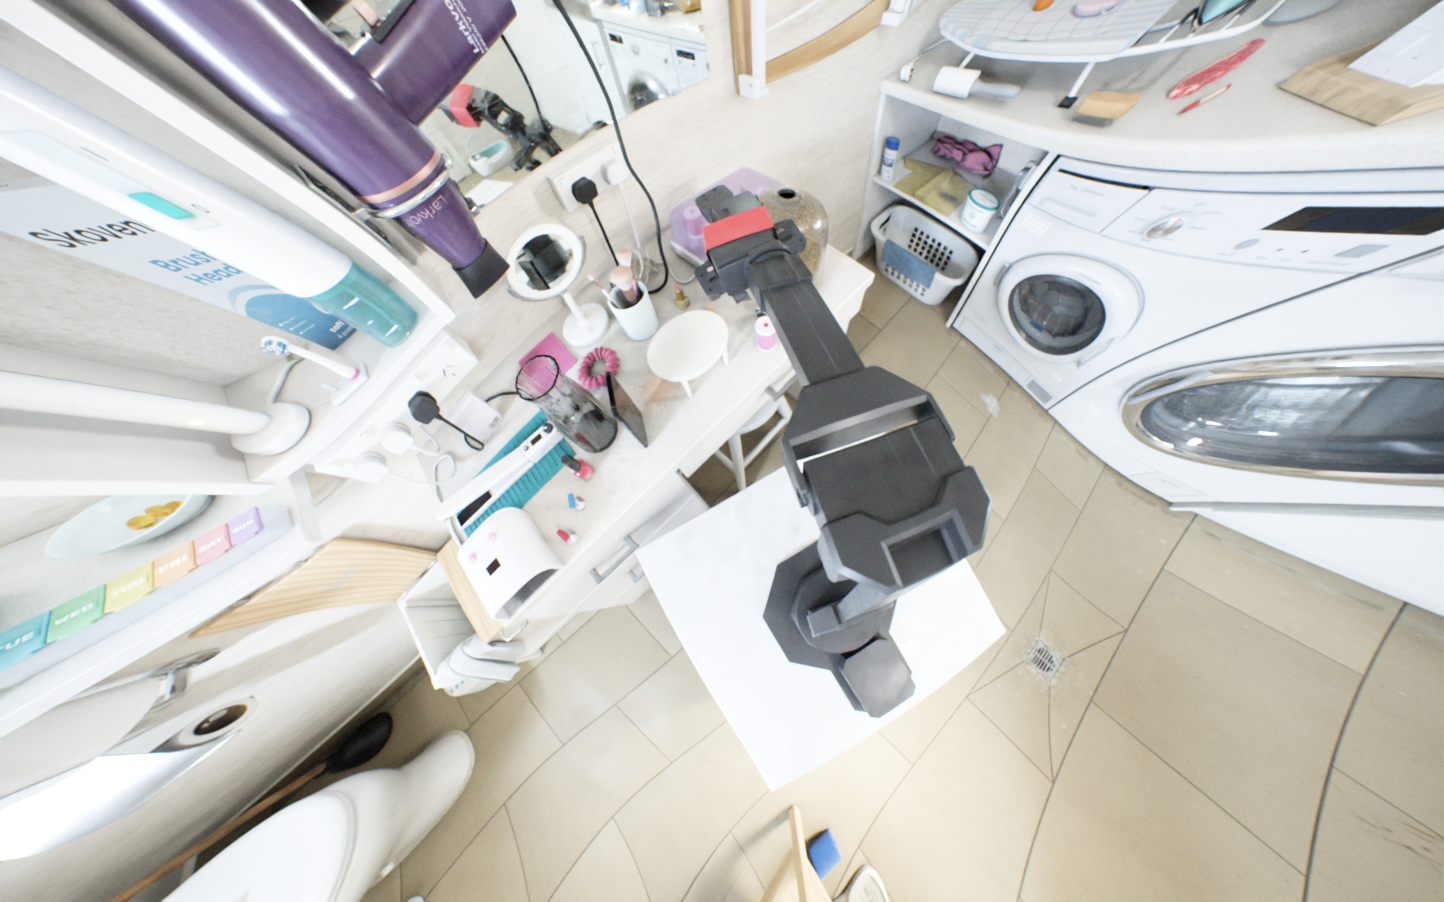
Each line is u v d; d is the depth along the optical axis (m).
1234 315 0.768
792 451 0.218
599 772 1.050
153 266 0.303
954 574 0.541
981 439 1.353
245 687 0.739
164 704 0.585
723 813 0.970
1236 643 1.004
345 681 0.959
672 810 0.986
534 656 1.184
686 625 0.565
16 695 0.348
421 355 0.422
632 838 0.969
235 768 0.912
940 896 0.866
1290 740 0.938
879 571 0.168
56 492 0.281
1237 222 0.690
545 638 1.143
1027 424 1.345
